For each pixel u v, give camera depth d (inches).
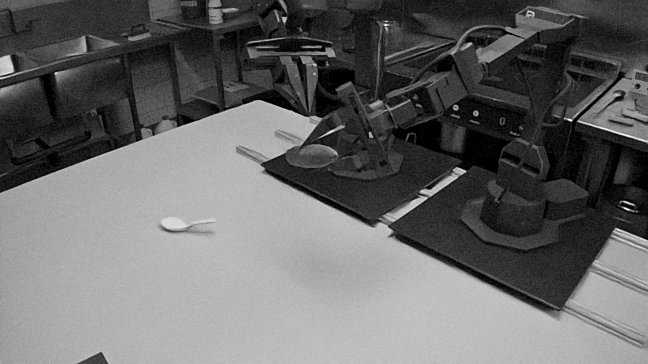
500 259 36.86
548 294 33.30
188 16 125.45
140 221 43.68
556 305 32.31
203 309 34.04
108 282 36.41
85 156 128.30
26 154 115.68
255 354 30.54
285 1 30.28
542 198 38.35
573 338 30.96
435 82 28.35
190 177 50.75
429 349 30.71
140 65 131.43
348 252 39.63
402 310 33.84
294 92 28.48
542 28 30.76
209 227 42.83
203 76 148.49
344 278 36.88
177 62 139.92
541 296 33.15
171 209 45.41
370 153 29.19
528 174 37.28
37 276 36.83
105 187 49.11
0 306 33.71
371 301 34.68
